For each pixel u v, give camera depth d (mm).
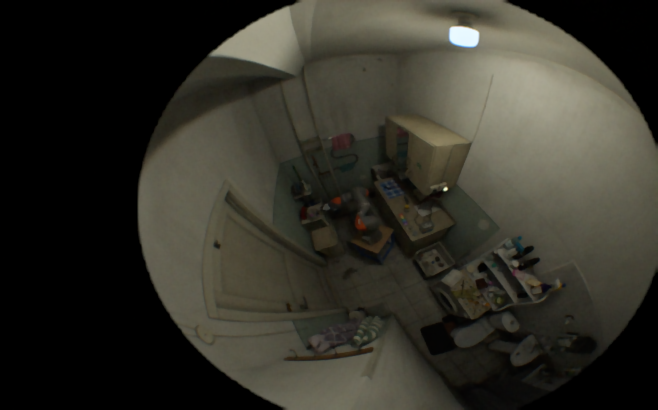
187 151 227
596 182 397
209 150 430
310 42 312
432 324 1724
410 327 1701
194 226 294
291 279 1173
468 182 1419
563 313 597
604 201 370
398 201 2082
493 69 565
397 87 1621
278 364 216
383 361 372
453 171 1391
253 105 968
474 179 1330
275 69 323
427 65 985
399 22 224
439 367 1180
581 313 412
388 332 835
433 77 1048
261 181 1190
